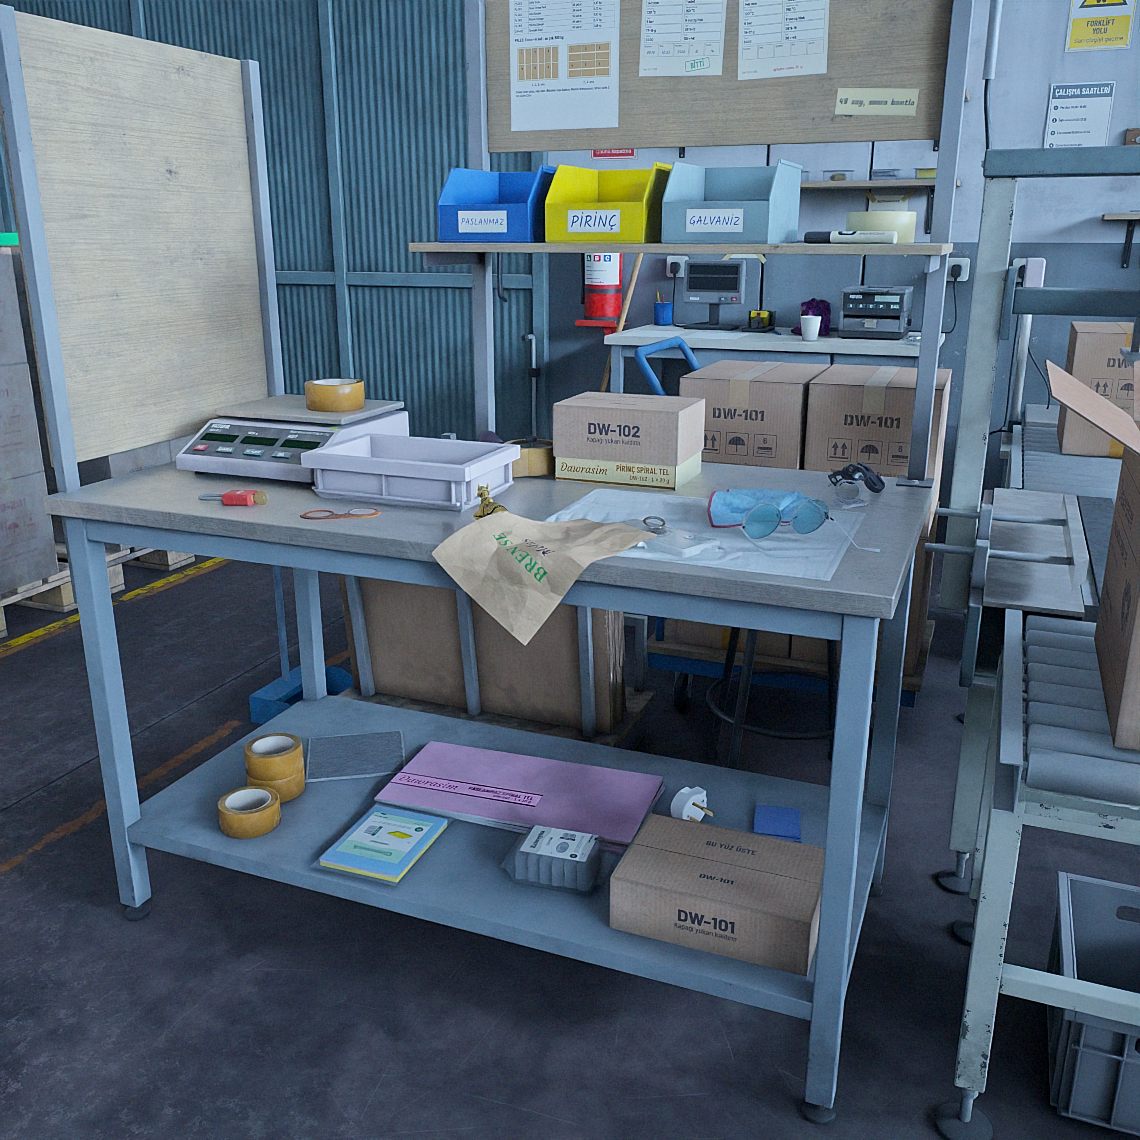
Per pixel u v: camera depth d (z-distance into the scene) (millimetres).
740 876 1643
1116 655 1405
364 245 4971
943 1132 1527
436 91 4637
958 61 1663
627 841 1872
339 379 2023
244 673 3139
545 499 1747
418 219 4835
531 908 1716
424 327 4972
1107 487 2740
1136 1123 1521
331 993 1819
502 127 1987
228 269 2131
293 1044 1704
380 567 1579
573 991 1823
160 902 2066
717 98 1831
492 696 2574
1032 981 1429
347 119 4827
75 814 2379
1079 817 1343
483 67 1960
